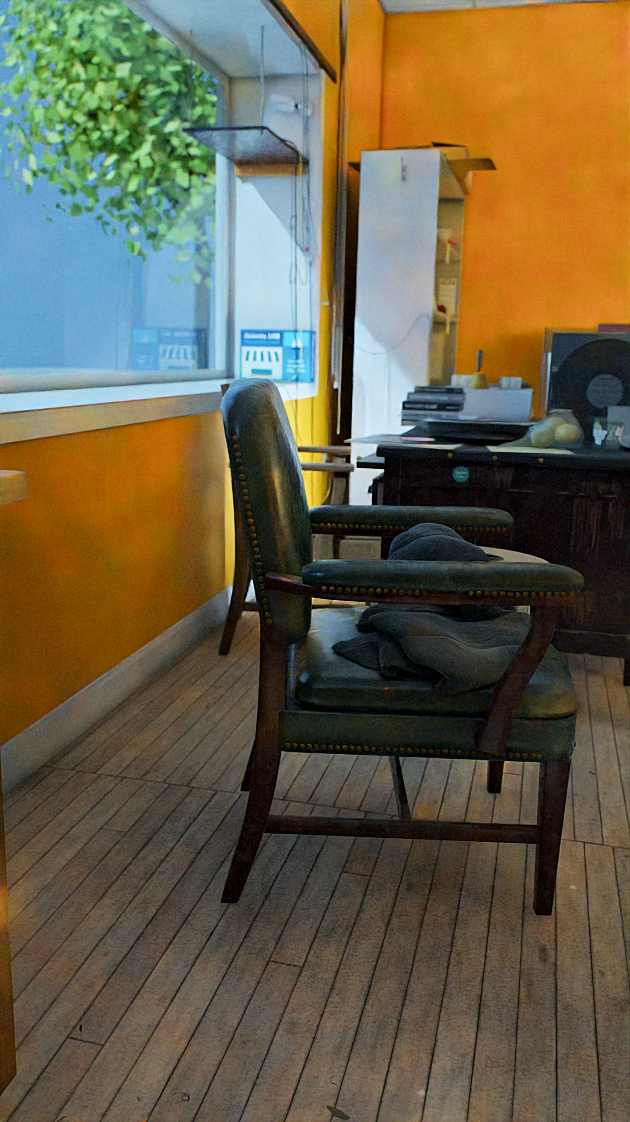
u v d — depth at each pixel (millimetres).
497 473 2506
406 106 5658
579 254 5594
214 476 3315
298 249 4463
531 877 1833
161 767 2270
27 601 2156
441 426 2881
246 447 1530
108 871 1814
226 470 3435
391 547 1891
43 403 2334
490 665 1619
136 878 1793
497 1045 1384
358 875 1824
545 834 1670
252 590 3840
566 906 1739
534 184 5575
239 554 3037
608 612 2518
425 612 1748
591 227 5548
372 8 5249
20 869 1813
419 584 1511
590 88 5400
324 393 4833
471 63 5524
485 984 1518
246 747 2397
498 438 2582
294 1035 1393
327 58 4384
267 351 4496
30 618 2174
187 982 1503
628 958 1593
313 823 1690
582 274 5613
